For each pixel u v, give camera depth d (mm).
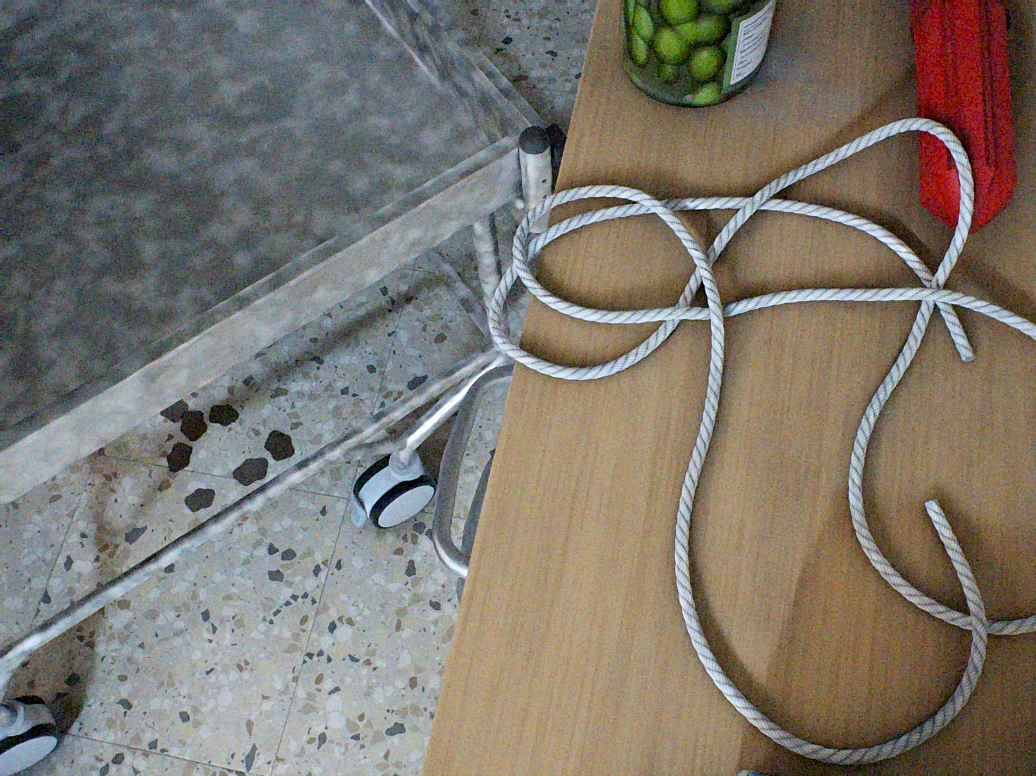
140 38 1046
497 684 472
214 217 952
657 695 467
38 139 999
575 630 480
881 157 580
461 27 1952
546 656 476
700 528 497
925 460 507
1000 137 531
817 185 574
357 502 1481
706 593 485
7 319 918
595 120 599
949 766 449
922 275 543
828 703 462
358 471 1596
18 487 829
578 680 471
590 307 549
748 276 553
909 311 540
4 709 1320
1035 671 464
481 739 462
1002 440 509
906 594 475
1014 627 466
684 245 562
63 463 840
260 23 1047
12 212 965
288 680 1471
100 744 1445
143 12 1060
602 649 476
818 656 471
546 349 540
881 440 512
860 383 525
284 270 820
